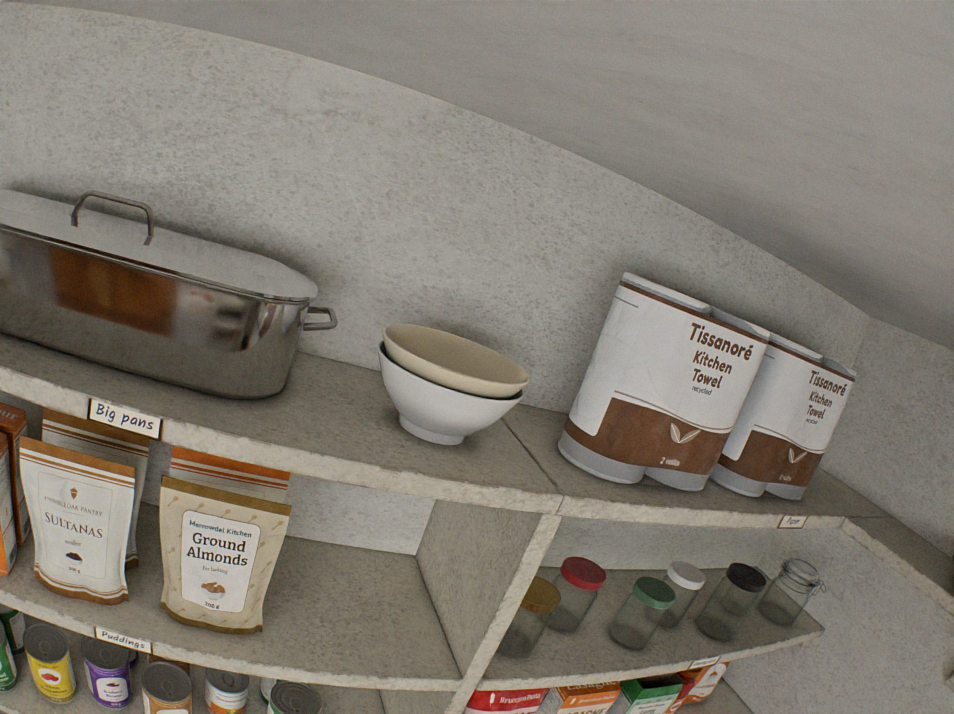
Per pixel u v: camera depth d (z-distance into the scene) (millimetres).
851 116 235
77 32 493
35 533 448
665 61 293
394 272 718
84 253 409
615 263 807
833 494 893
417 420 564
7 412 464
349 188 670
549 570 931
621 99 408
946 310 541
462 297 755
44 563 445
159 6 454
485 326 776
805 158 342
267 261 570
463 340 675
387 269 714
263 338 495
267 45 585
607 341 638
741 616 921
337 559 770
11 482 459
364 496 798
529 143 719
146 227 526
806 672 916
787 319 952
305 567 723
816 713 839
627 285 627
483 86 528
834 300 985
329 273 694
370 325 729
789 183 425
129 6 462
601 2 246
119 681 560
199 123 590
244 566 524
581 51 333
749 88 275
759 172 439
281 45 570
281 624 596
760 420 714
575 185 754
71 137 536
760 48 219
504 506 541
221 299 465
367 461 491
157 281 442
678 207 812
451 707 627
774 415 707
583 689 786
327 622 632
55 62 495
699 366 622
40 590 442
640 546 1001
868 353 1030
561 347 820
